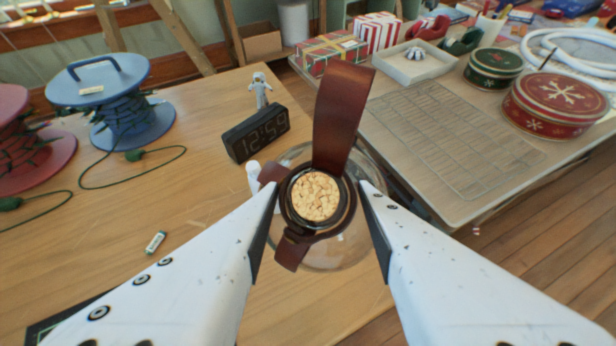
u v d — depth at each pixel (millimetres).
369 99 725
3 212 548
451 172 554
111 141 666
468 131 603
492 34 849
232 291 70
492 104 694
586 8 995
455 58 788
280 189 138
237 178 587
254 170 429
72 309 421
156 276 72
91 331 56
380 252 94
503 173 523
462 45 821
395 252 82
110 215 535
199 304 63
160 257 475
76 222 527
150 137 671
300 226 138
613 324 990
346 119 96
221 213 530
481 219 1210
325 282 439
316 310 412
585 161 1498
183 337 55
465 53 860
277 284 439
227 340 64
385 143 614
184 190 570
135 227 516
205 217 525
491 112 674
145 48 1941
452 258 77
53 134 691
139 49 1928
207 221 520
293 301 422
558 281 1094
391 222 98
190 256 81
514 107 624
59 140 675
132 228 515
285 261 160
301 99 1961
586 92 595
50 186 589
